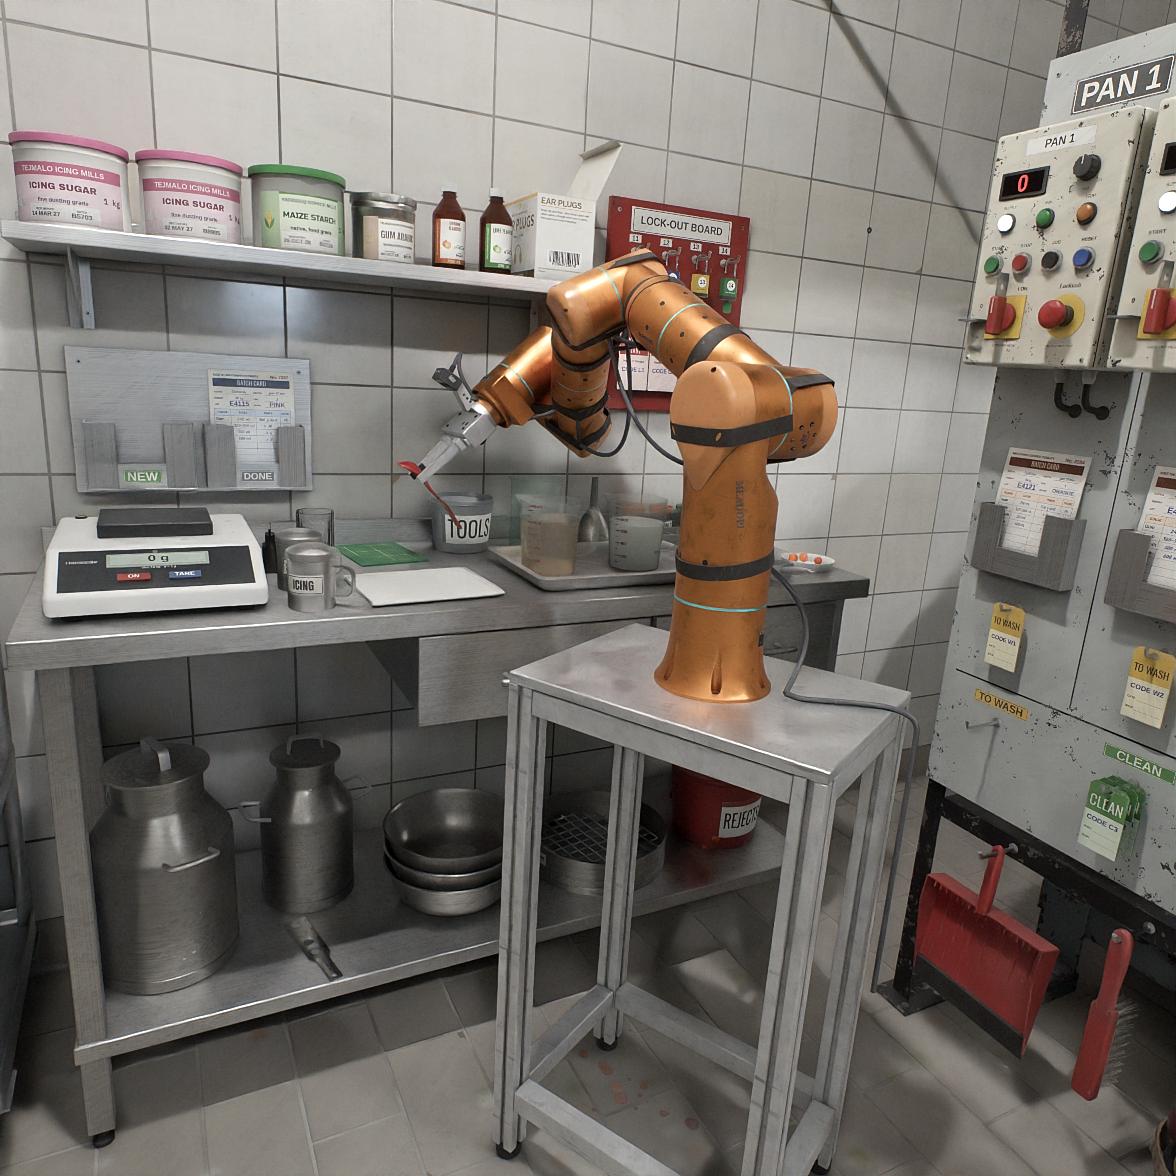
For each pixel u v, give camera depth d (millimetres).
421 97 1617
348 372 1683
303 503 1708
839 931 1279
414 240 1539
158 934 1375
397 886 1618
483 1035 1623
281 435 1599
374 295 1669
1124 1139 1483
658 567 1713
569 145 1765
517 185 1738
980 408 2494
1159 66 1216
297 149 1547
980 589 1536
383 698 1890
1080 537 1356
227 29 1455
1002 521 1450
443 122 1645
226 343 1575
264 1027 1609
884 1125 1481
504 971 1292
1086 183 1208
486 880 1602
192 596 1221
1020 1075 1608
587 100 1759
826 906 2086
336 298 1639
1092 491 1342
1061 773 1418
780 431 1058
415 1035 1612
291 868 1596
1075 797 1399
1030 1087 1583
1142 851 1308
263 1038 1583
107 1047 1304
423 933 1590
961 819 1624
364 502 1762
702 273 1954
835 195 2085
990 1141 1462
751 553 1081
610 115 1787
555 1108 1307
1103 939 1777
